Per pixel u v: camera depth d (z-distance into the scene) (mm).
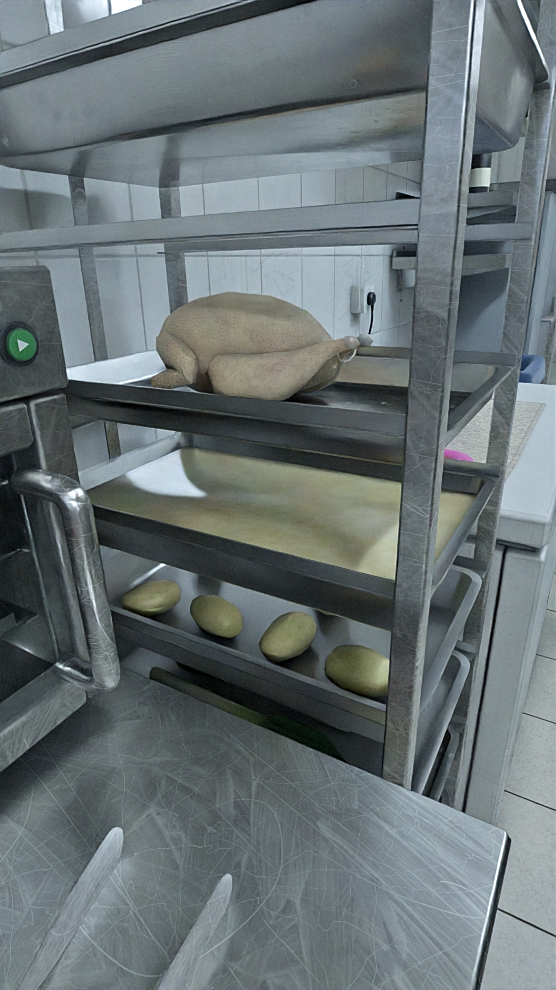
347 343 579
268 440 521
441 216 336
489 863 324
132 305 946
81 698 419
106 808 364
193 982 272
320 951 284
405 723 492
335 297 1618
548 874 1188
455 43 302
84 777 387
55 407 353
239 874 322
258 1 368
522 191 616
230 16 390
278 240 778
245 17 392
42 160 565
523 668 981
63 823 354
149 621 701
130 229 484
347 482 785
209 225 444
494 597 956
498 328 2299
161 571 942
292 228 411
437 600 821
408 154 589
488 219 2048
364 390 743
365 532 639
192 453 923
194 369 625
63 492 316
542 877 1183
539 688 1711
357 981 271
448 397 391
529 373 1874
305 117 429
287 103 410
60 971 278
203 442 948
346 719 601
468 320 2347
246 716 761
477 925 293
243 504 722
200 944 280
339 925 295
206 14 387
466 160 327
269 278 1298
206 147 529
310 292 1482
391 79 370
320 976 274
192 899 309
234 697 831
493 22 385
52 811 362
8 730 368
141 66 450
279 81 405
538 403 1537
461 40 300
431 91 316
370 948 284
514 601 939
